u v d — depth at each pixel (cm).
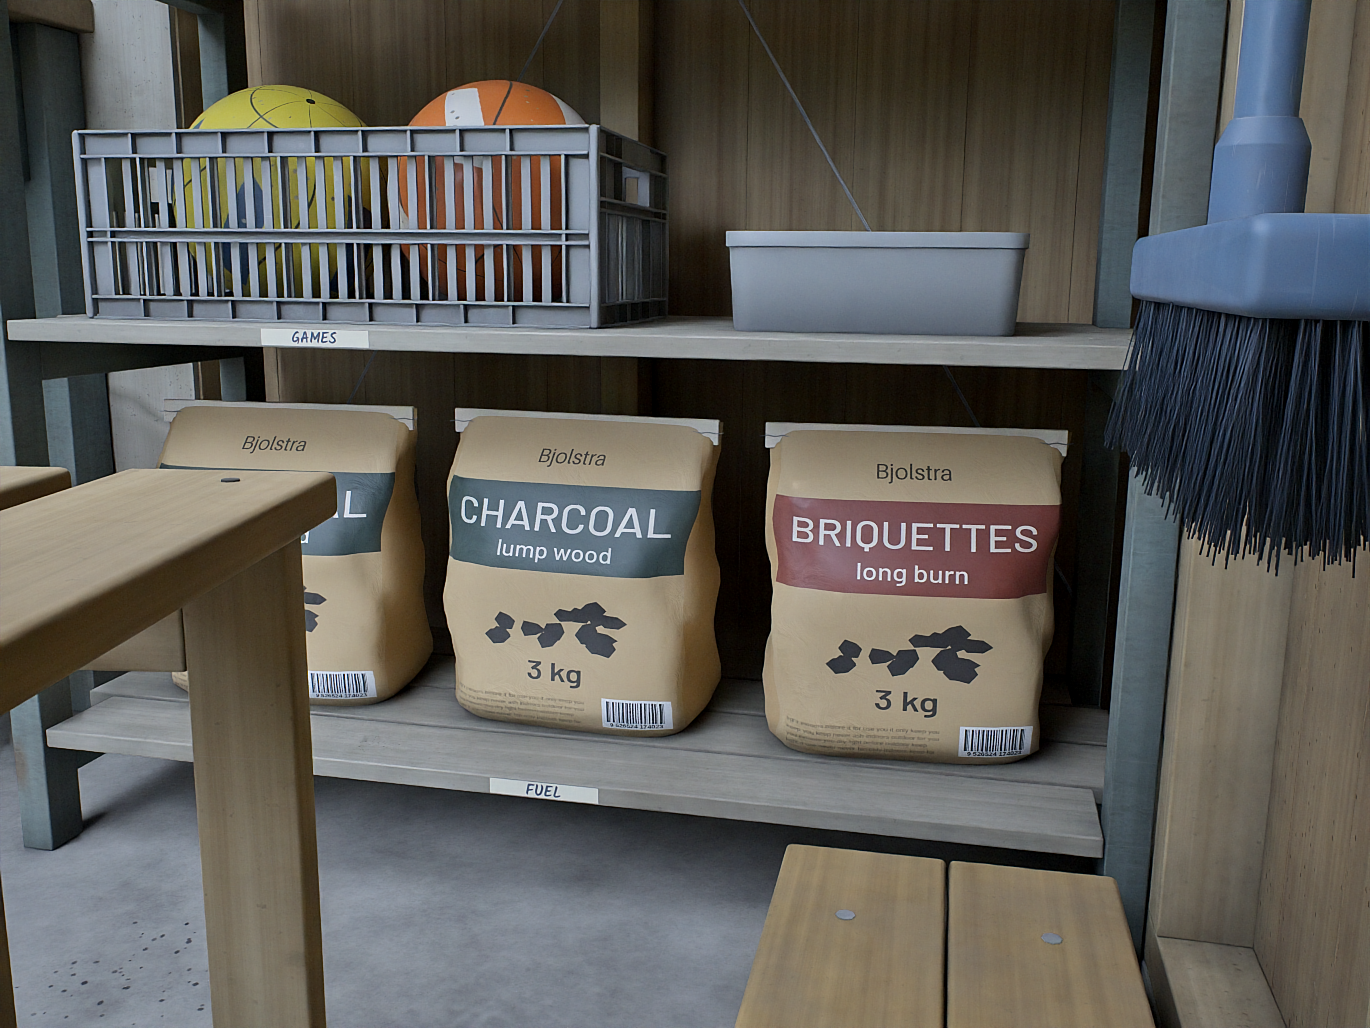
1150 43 120.8
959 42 135.3
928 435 113.6
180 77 148.4
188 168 115.8
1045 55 133.6
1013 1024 74.2
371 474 122.2
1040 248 137.5
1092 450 129.2
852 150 139.8
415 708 125.5
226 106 116.6
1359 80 78.2
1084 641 133.1
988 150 136.7
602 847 122.9
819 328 104.5
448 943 105.2
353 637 122.4
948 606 108.3
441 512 159.3
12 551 37.8
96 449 155.2
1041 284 138.2
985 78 135.4
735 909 111.3
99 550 38.0
